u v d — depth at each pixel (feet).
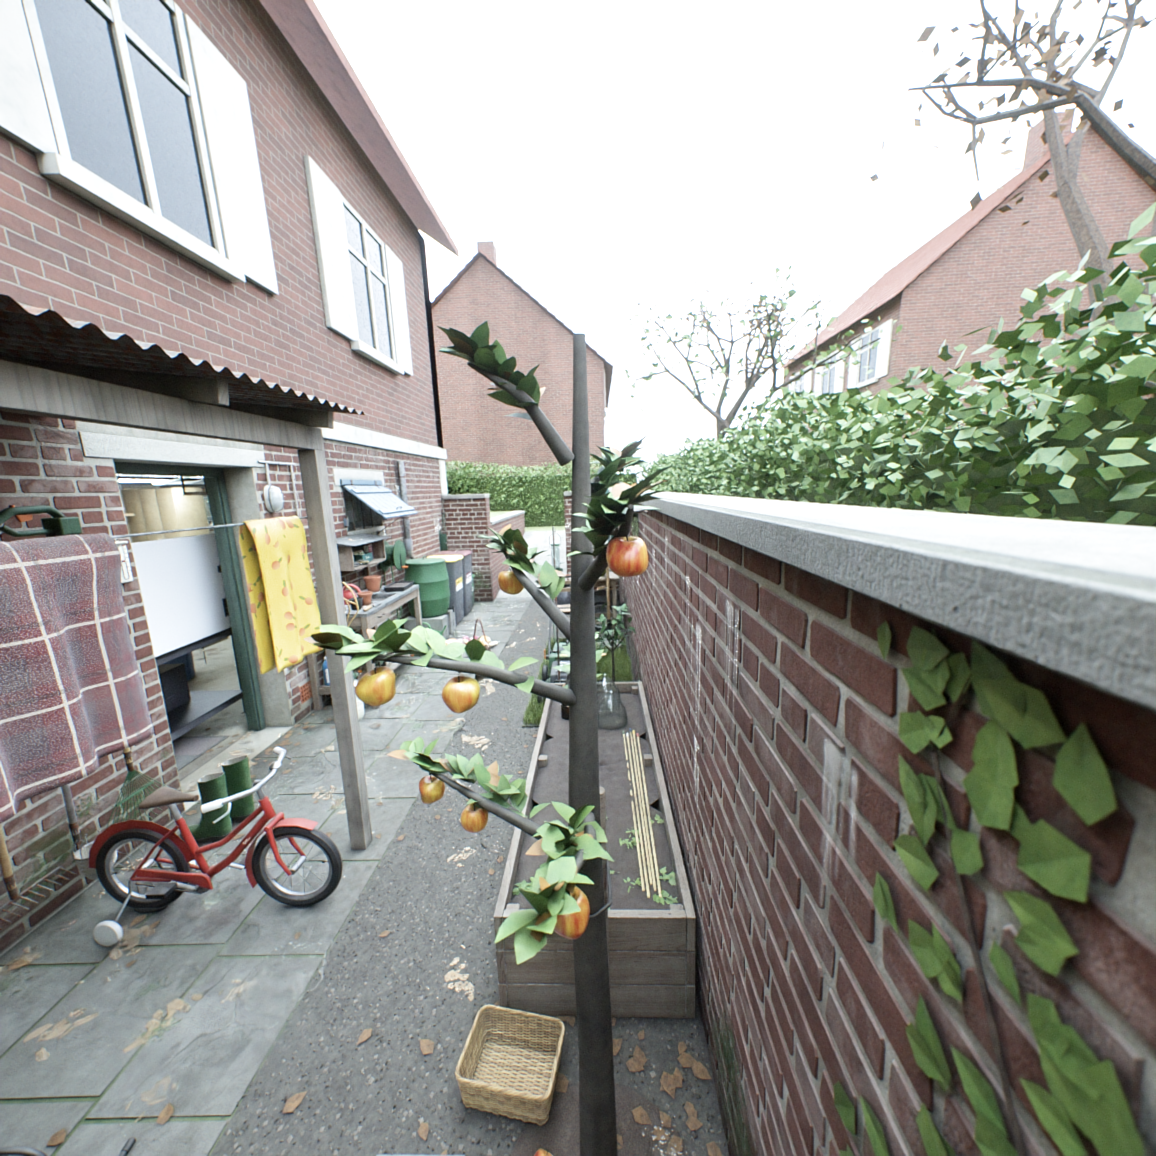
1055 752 1.158
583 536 3.112
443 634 19.673
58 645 3.942
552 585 3.580
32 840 7.201
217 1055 5.493
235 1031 5.718
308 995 6.079
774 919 3.076
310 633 7.335
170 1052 5.550
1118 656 0.888
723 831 4.308
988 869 1.354
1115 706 1.014
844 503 9.157
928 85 16.232
